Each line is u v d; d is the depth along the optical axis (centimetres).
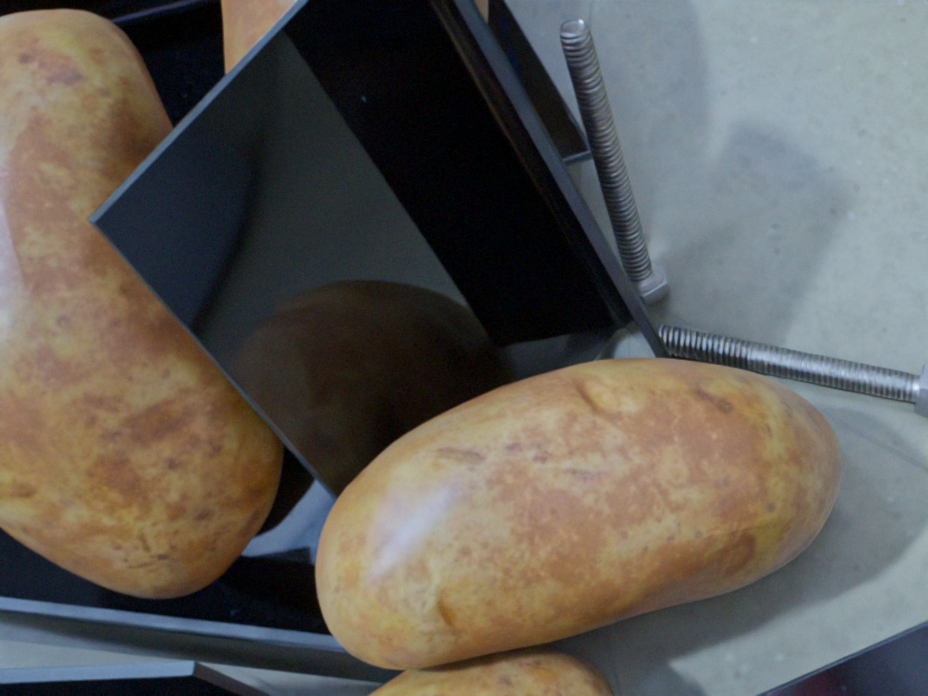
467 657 30.7
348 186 29.4
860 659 31.8
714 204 37.6
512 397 30.0
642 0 38.8
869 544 35.8
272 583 33.9
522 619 30.0
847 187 37.8
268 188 28.0
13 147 27.3
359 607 29.1
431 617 29.2
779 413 31.4
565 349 35.3
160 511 29.1
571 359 35.5
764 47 38.6
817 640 35.3
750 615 35.4
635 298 32.5
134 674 29.5
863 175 37.9
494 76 28.5
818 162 38.0
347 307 30.1
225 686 30.3
